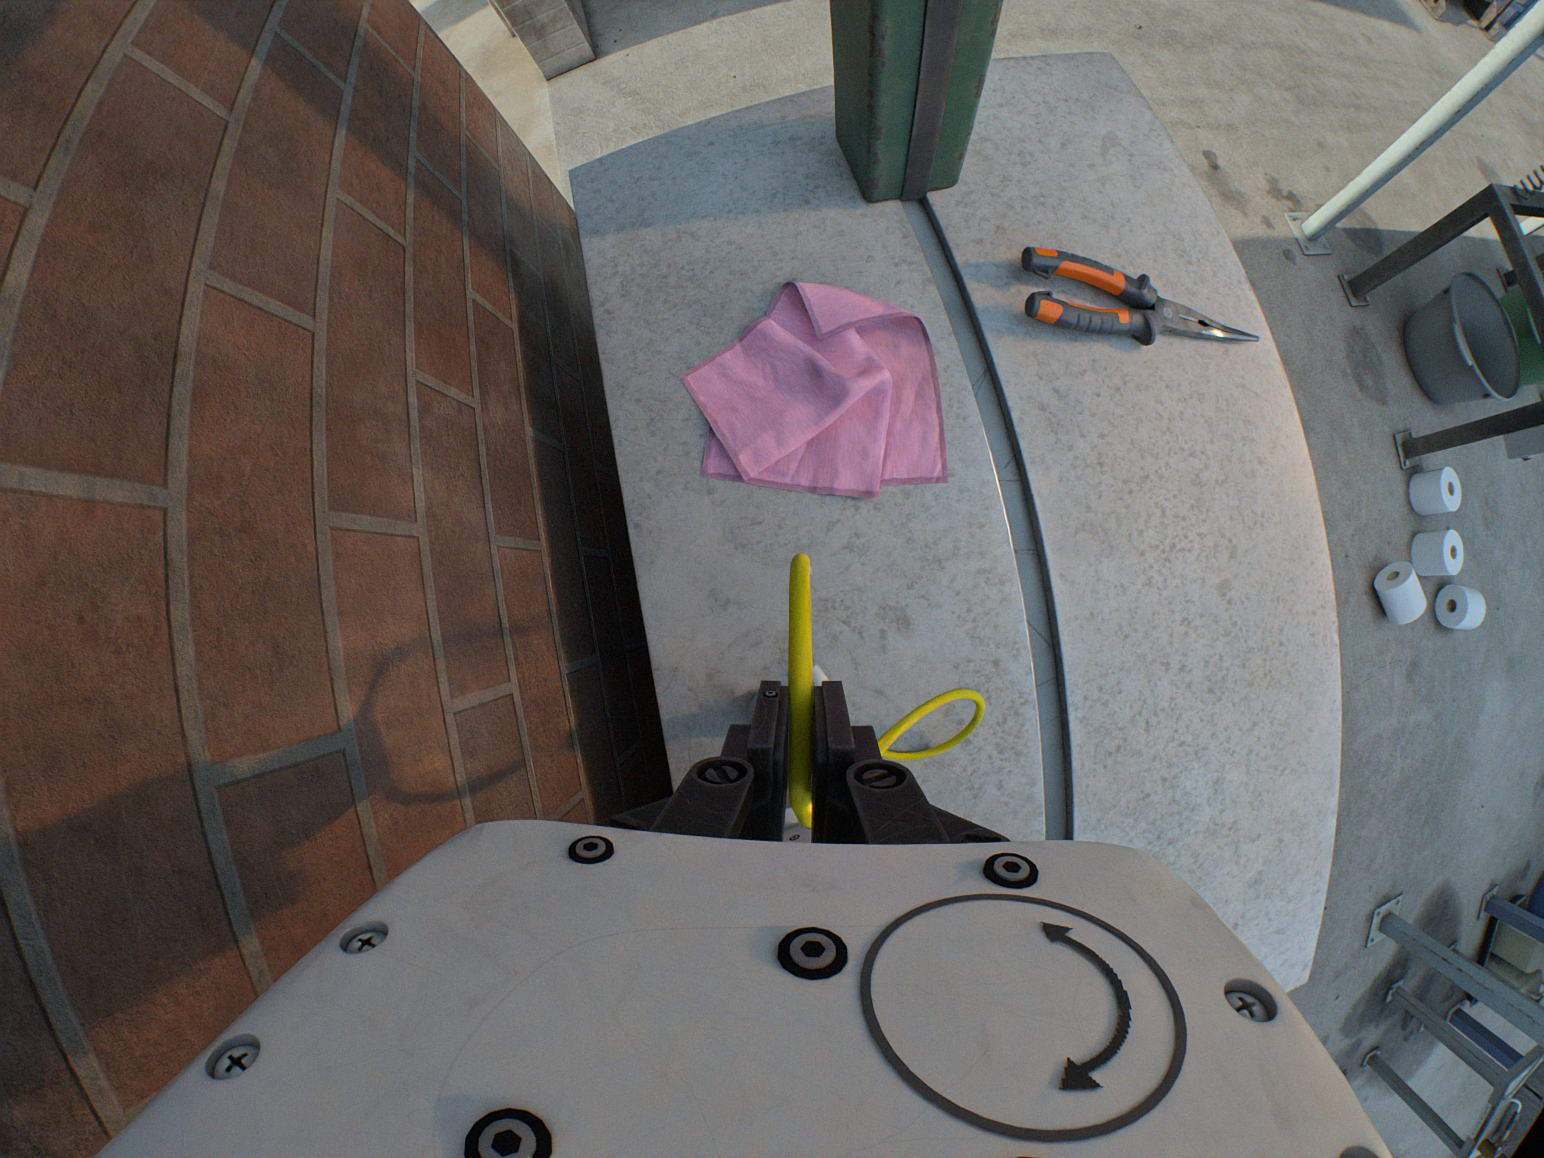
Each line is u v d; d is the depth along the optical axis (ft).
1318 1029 1.602
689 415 1.397
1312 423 2.368
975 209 1.159
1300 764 0.769
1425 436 1.644
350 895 0.710
